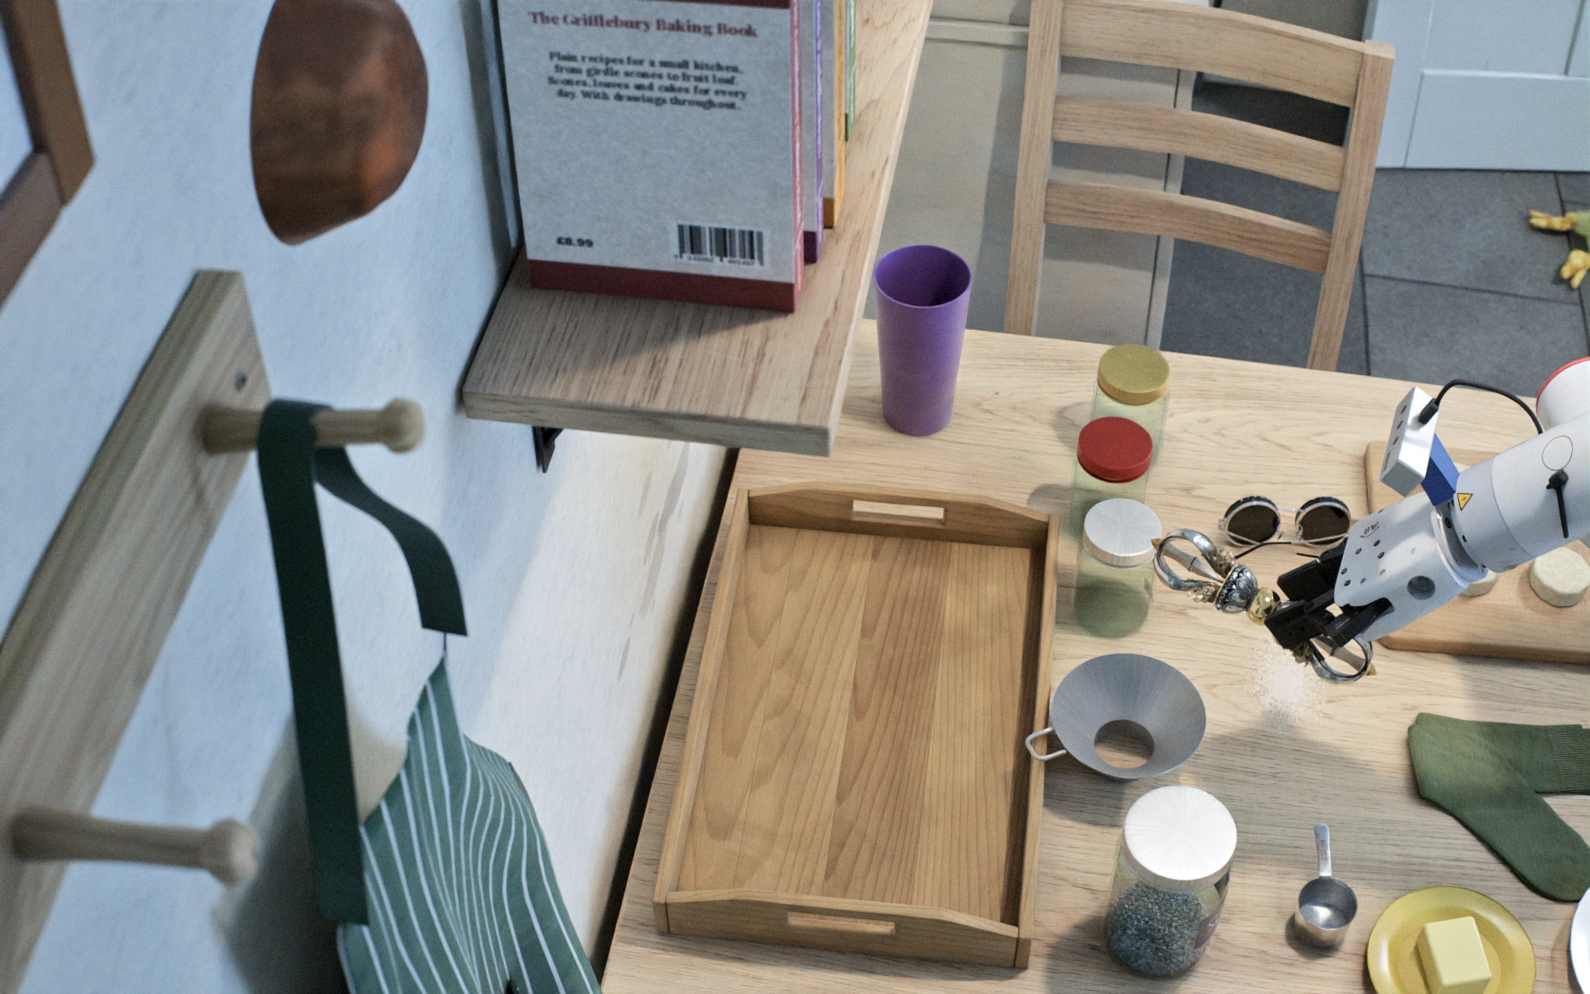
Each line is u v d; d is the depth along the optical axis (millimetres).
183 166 688
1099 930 1547
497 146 1080
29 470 601
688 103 1005
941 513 1854
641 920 1554
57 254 602
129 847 566
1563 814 1614
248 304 722
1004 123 2320
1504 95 3388
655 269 1089
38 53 539
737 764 1648
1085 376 1981
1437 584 1400
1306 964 1522
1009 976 1519
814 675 1712
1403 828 1609
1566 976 1504
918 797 1625
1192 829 1442
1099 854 1597
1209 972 1519
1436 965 1481
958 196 2408
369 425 683
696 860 1582
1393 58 2070
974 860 1583
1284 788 1639
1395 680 1717
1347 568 1462
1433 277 3301
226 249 738
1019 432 1926
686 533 1795
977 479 1883
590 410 1053
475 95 1027
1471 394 1969
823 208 1139
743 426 1044
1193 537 1543
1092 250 2435
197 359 682
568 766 1425
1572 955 1496
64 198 572
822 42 1057
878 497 1787
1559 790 1626
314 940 917
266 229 775
